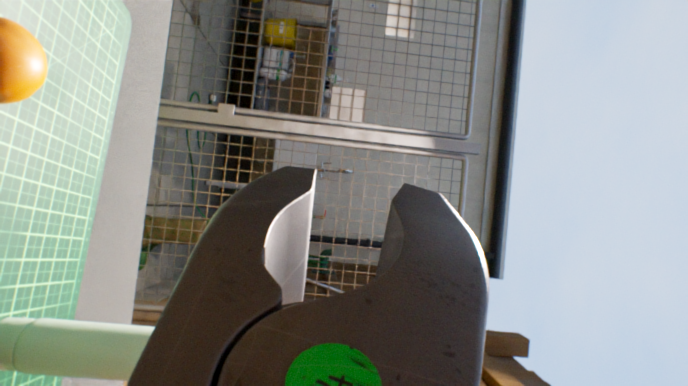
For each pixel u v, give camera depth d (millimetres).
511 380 1464
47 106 430
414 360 86
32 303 440
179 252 2967
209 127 1660
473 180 4151
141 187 683
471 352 89
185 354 81
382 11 4162
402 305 98
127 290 672
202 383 76
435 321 95
